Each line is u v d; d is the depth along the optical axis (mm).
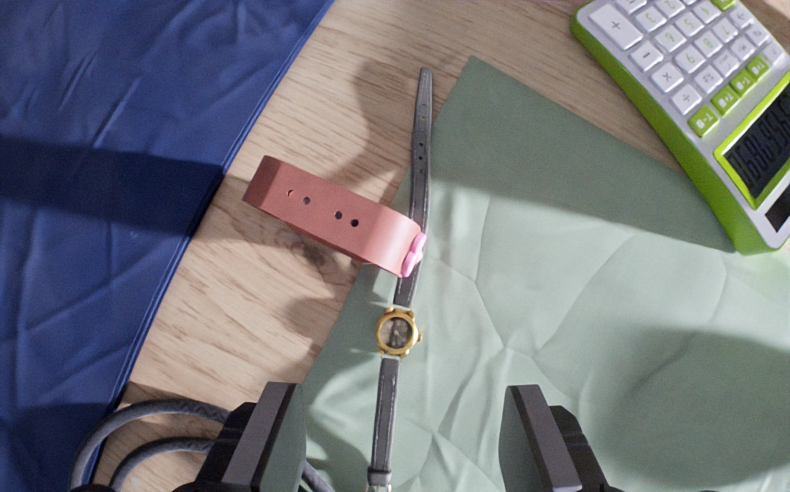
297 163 216
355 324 206
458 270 207
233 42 217
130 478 203
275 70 214
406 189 212
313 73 220
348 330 206
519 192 209
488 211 209
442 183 211
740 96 188
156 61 218
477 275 206
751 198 180
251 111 212
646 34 201
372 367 204
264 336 208
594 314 202
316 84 220
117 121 216
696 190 206
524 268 206
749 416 192
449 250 208
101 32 223
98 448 200
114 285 206
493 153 212
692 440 193
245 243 213
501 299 205
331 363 205
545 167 210
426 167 209
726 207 190
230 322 210
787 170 179
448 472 198
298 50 217
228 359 208
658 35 197
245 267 212
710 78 190
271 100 220
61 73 222
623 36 199
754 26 193
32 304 208
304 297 209
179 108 214
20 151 218
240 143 215
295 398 102
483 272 206
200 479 76
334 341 206
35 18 229
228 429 92
